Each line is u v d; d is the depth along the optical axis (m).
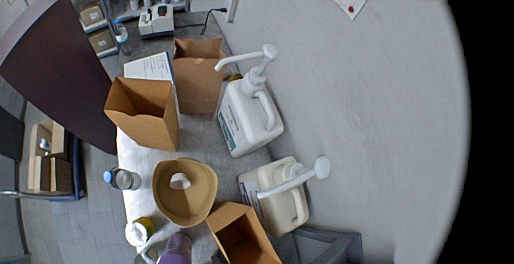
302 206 0.297
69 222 0.976
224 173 0.565
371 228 0.183
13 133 0.893
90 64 0.654
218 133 0.620
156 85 0.373
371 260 0.152
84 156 1.277
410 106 0.113
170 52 0.746
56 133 0.920
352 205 0.253
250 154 0.605
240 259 0.345
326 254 0.213
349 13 0.192
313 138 0.387
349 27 0.207
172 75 0.688
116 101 0.365
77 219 1.018
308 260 0.404
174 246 0.320
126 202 0.473
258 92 0.405
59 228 0.906
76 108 0.690
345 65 0.246
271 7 0.426
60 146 0.901
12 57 0.214
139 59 0.702
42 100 0.444
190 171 0.551
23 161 1.014
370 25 0.159
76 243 0.909
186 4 1.529
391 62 0.138
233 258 0.367
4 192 0.290
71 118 0.678
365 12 0.158
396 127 0.147
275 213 0.331
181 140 0.591
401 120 0.135
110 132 1.116
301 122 0.428
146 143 0.523
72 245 0.883
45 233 0.806
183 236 0.418
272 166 0.378
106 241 1.015
